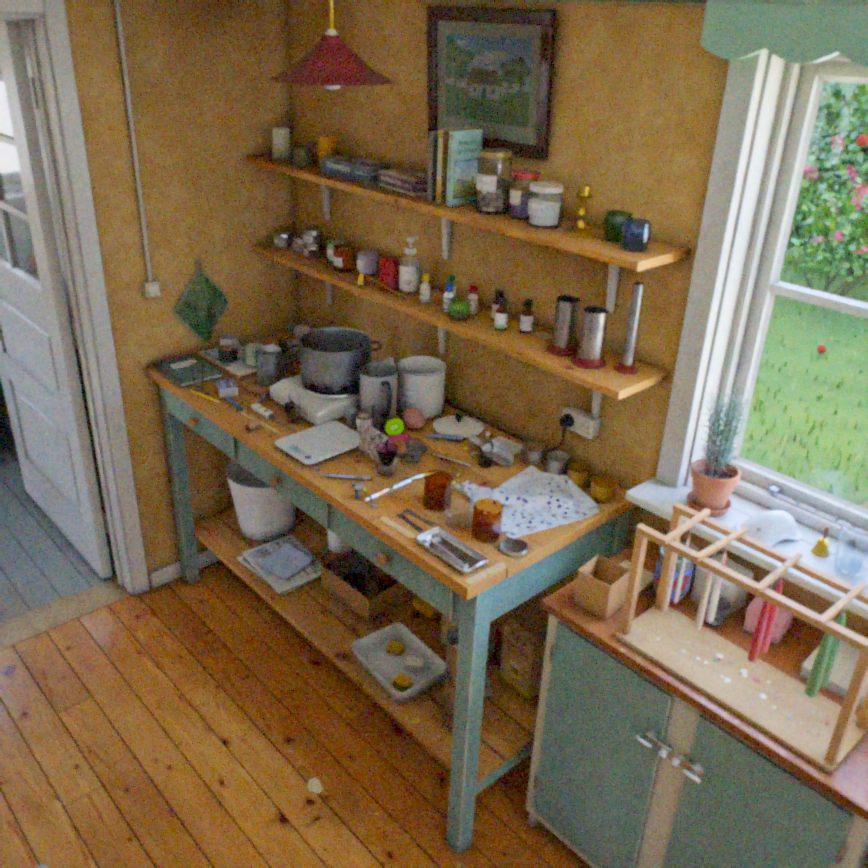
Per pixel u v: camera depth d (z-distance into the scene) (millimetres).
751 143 1721
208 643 2949
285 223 3042
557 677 2011
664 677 1727
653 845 1935
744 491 2034
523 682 2413
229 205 2868
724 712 1645
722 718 1636
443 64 2275
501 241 2321
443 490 2176
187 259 2836
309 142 2767
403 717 2356
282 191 2986
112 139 2532
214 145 2755
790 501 1960
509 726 2337
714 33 1614
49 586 3208
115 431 2873
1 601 3121
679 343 1983
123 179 2597
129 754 2507
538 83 2058
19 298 3026
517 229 2004
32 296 2900
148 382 2903
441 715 2367
